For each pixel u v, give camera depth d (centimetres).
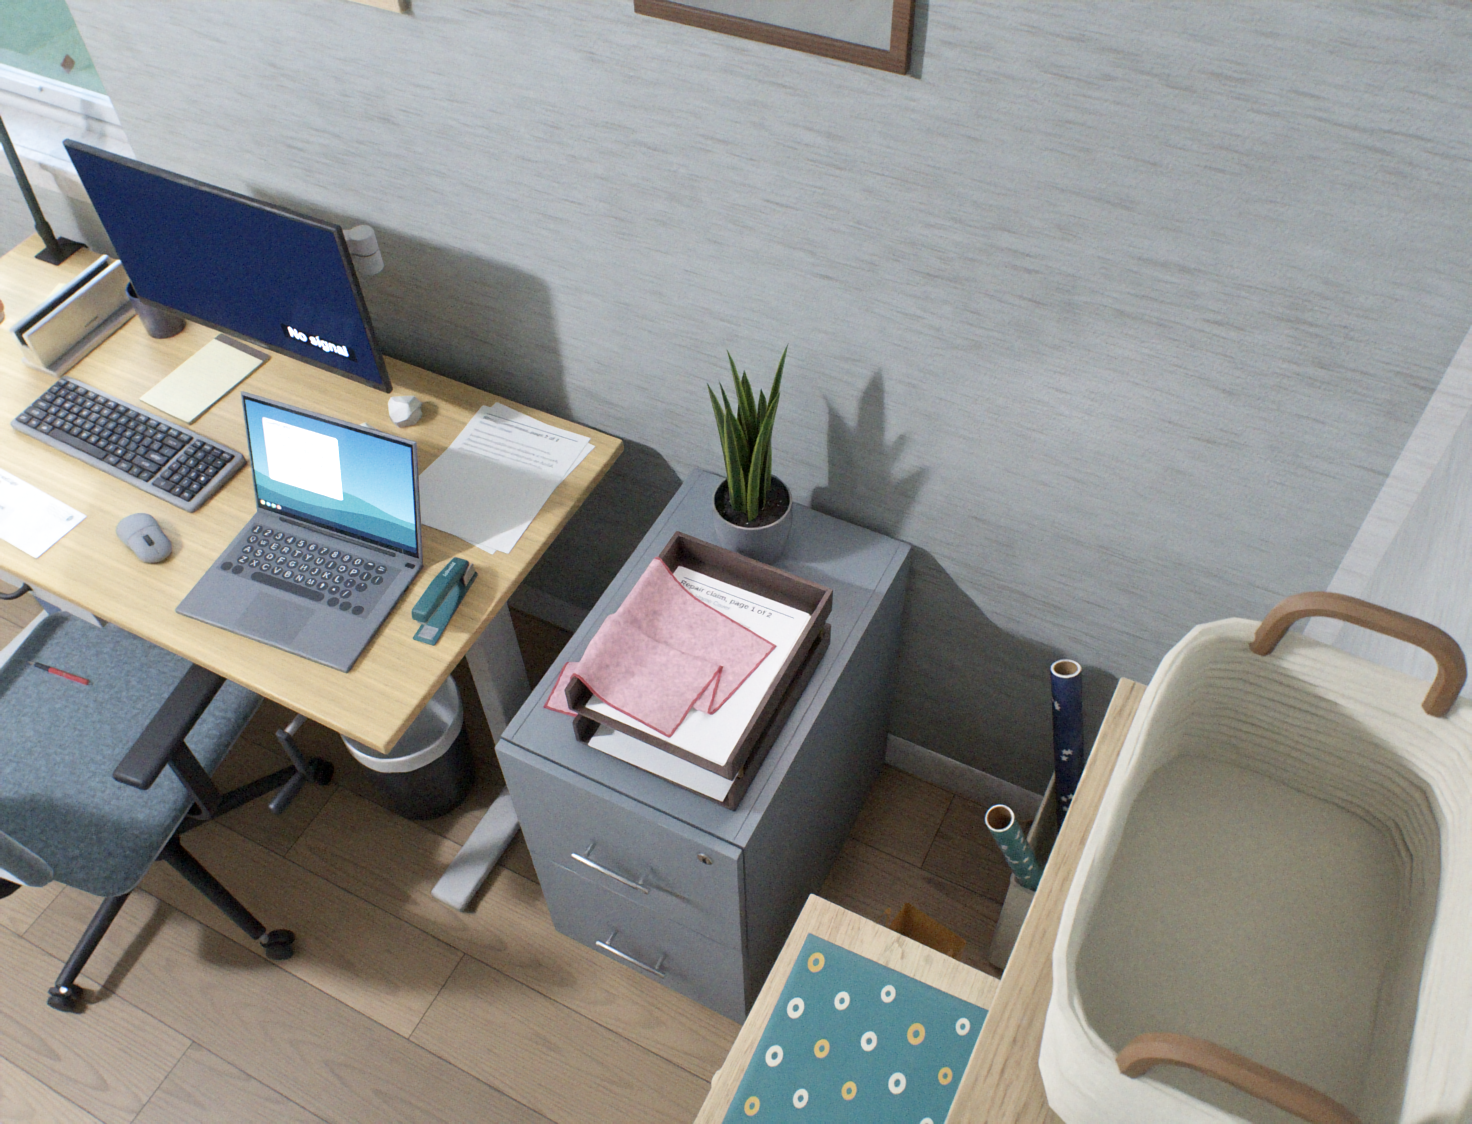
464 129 189.4
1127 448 173.1
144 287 219.0
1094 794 86.3
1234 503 171.1
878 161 158.9
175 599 200.5
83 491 216.0
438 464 216.3
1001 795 249.3
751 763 176.4
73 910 248.0
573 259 198.6
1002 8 137.3
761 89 159.4
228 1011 234.2
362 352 201.1
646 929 212.3
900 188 160.2
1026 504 190.0
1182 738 85.2
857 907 242.0
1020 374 172.7
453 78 183.0
